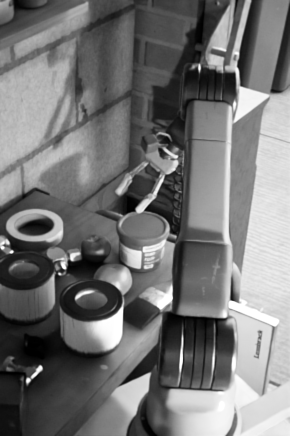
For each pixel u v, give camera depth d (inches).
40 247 58.73
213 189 39.15
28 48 59.41
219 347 36.10
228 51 65.94
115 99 73.97
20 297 50.54
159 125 76.38
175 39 70.85
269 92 162.10
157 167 54.65
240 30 65.63
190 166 39.62
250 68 147.03
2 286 50.64
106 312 48.46
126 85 74.96
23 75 60.01
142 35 72.54
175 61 71.97
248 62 146.02
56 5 52.27
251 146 95.13
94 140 73.02
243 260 108.22
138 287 55.89
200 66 41.83
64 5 52.34
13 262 52.27
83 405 46.26
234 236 100.75
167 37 71.20
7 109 59.65
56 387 47.23
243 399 53.25
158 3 70.01
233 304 61.19
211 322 36.91
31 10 51.20
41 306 51.56
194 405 37.51
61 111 66.44
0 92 58.18
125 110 76.43
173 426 37.98
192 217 38.57
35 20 49.57
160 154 54.26
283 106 166.17
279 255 120.29
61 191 70.76
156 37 71.83
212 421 37.73
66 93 66.20
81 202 74.68
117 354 49.99
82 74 67.43
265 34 146.64
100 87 70.82
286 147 150.41
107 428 50.47
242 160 93.84
